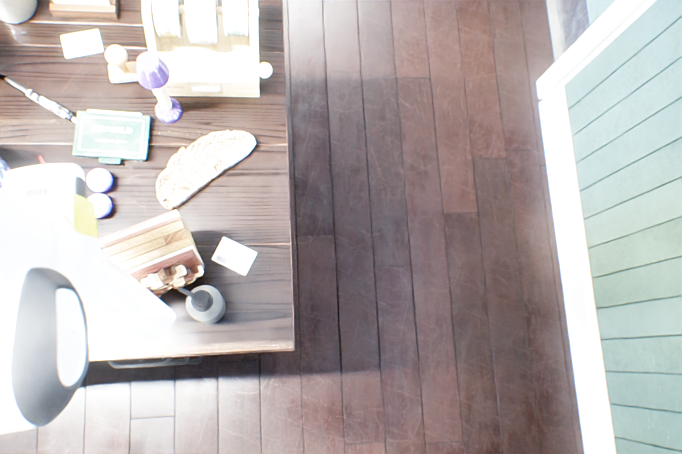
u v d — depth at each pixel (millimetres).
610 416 1708
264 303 876
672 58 1418
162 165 898
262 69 845
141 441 1650
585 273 1816
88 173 878
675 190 1418
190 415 1684
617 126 1641
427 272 1884
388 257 1875
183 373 1706
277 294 882
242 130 929
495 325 1881
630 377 1609
